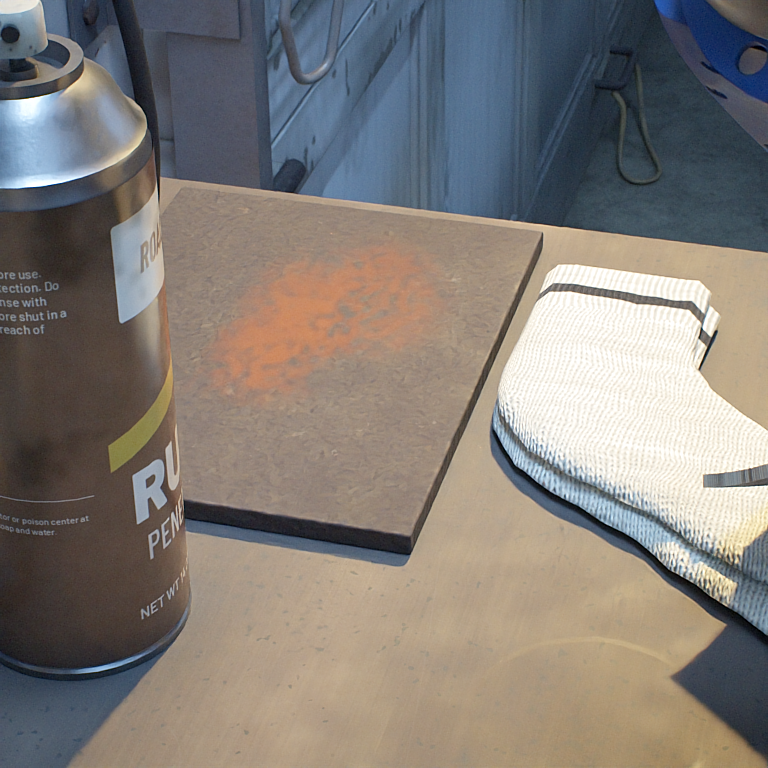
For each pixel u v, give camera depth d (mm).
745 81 391
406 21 1771
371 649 613
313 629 621
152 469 580
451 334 743
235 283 775
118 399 558
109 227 530
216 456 682
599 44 2828
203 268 784
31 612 590
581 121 2767
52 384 546
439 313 755
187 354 734
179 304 763
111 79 538
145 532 587
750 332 757
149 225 546
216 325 750
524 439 681
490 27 2175
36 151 516
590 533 659
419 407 705
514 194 2428
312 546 655
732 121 2996
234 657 611
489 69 2200
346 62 1606
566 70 2672
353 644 615
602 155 2912
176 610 614
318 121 1554
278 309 759
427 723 587
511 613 626
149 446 575
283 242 800
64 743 582
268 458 681
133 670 607
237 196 832
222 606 631
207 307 761
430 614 626
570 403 690
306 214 819
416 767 572
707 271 794
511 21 2279
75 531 574
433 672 605
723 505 643
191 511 665
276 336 742
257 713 591
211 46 1218
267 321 752
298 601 632
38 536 574
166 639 613
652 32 3258
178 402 709
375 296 766
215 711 592
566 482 669
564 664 607
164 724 588
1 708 594
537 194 2517
